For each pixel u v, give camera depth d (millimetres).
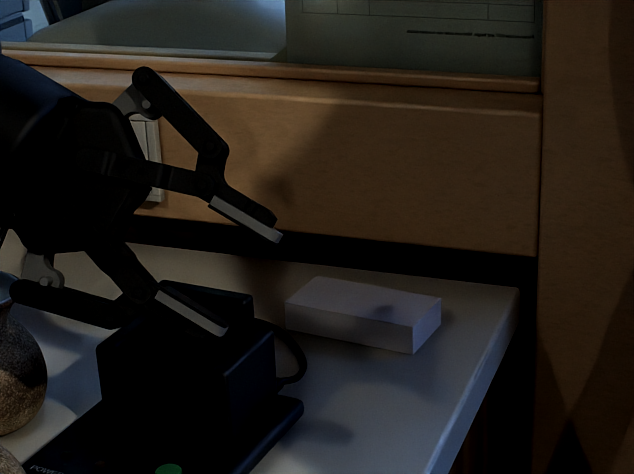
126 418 673
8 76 572
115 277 580
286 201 905
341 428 688
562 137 805
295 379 727
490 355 772
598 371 863
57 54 988
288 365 761
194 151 918
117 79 940
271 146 892
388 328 767
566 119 799
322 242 924
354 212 888
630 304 833
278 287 872
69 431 666
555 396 883
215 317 584
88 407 722
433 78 871
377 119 852
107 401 674
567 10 770
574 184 815
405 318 770
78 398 732
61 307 582
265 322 810
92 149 573
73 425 672
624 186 802
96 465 631
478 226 855
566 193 819
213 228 956
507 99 841
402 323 763
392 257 907
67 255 945
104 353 661
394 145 855
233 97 887
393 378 739
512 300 837
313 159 883
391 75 882
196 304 590
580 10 767
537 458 910
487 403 834
